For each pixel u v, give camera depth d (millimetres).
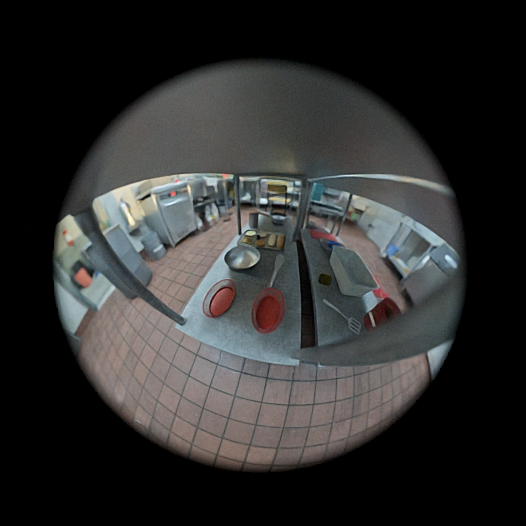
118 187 94
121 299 605
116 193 471
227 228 1817
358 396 206
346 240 1730
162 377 296
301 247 1406
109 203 427
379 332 63
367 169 108
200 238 1553
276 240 1022
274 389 360
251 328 439
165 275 947
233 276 671
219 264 750
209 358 474
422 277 398
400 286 830
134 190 704
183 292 818
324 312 517
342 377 346
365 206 2063
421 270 420
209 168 331
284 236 1084
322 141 83
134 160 52
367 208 2043
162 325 565
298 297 566
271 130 80
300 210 788
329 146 91
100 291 547
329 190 1075
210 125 56
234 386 366
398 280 922
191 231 1641
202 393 301
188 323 422
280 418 218
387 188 139
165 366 359
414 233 716
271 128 75
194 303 509
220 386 355
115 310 490
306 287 912
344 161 127
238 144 130
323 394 295
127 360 253
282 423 191
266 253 861
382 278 972
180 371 368
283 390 353
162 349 437
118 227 438
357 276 679
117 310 501
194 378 360
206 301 490
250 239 970
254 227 1224
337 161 142
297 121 52
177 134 52
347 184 392
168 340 497
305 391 332
